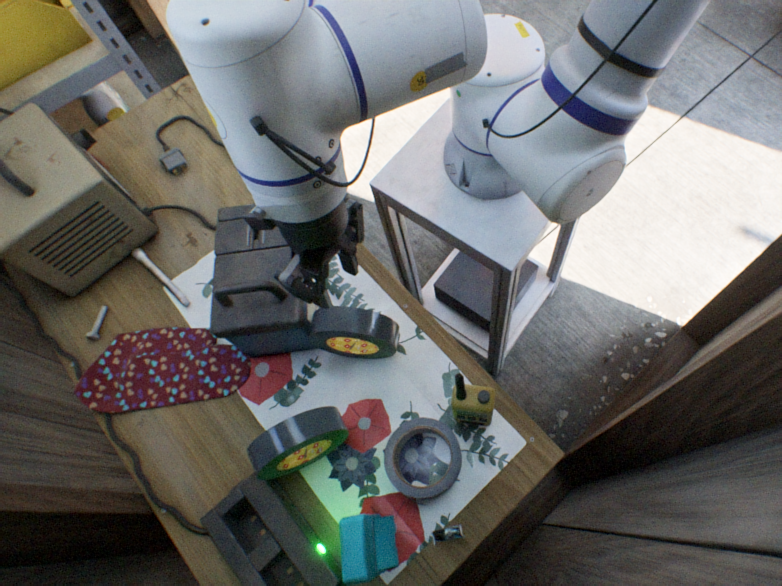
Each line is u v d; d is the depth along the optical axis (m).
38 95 0.914
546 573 0.840
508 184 0.978
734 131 2.103
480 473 0.743
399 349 0.815
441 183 1.023
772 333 0.408
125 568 0.728
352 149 2.043
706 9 2.399
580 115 0.680
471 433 0.765
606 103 0.662
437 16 0.423
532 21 2.349
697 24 2.356
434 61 0.436
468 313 1.550
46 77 0.929
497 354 1.446
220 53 0.337
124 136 0.984
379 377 0.798
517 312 1.610
